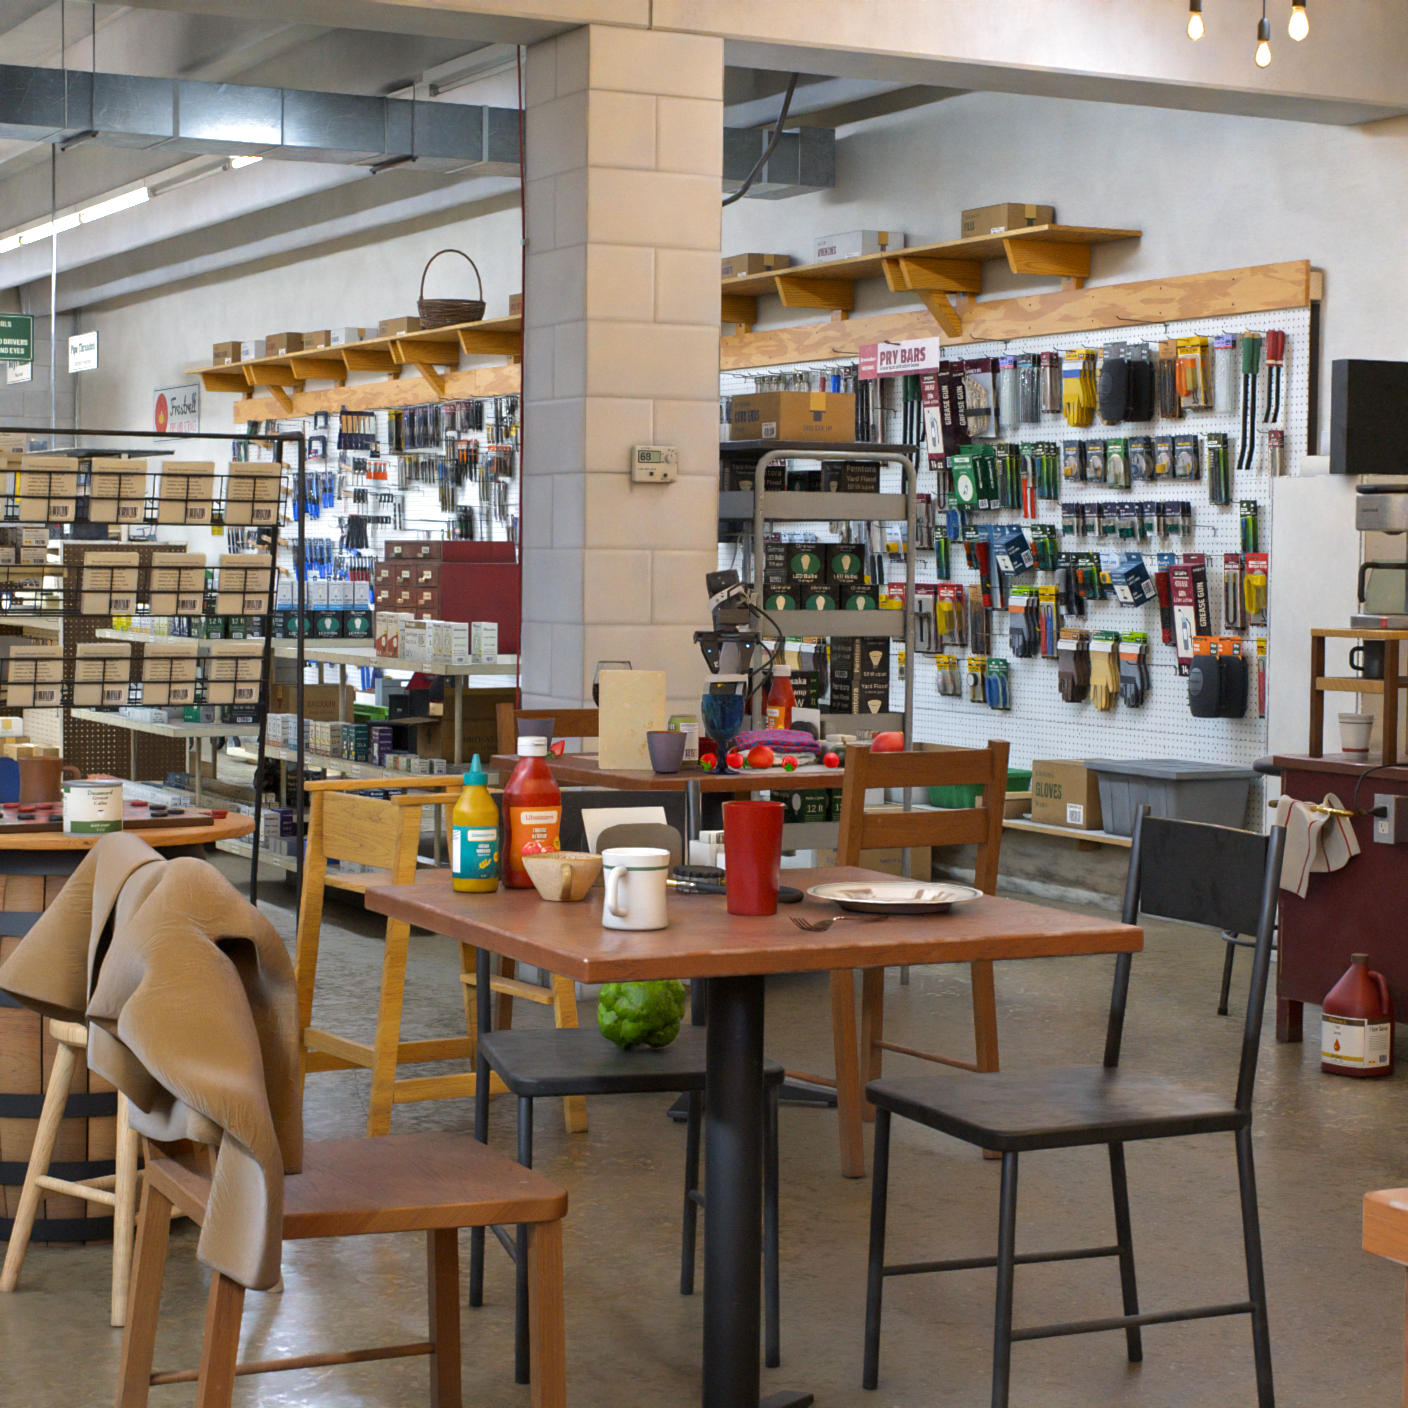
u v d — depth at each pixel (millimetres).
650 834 4030
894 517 8143
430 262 15211
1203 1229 5255
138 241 17136
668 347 7870
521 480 8094
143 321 21384
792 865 11076
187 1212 3421
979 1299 4742
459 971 8388
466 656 9295
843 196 12270
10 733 14516
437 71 10741
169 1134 3385
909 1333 4529
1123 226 10489
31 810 5188
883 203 11979
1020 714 11039
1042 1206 5428
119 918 3374
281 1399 4140
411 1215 3362
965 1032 7408
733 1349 3790
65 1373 4259
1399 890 6927
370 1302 4680
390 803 5890
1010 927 3602
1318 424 9539
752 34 7937
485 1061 4586
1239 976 8461
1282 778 7312
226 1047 3156
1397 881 6933
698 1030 4628
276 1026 3275
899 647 11820
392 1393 4176
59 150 15317
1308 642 8605
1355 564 8413
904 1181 5632
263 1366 3685
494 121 11269
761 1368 4325
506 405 15078
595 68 7728
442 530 16077
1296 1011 7316
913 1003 7881
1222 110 9086
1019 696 11044
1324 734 8546
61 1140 4982
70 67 12155
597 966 3299
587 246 7746
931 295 11271
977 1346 4459
